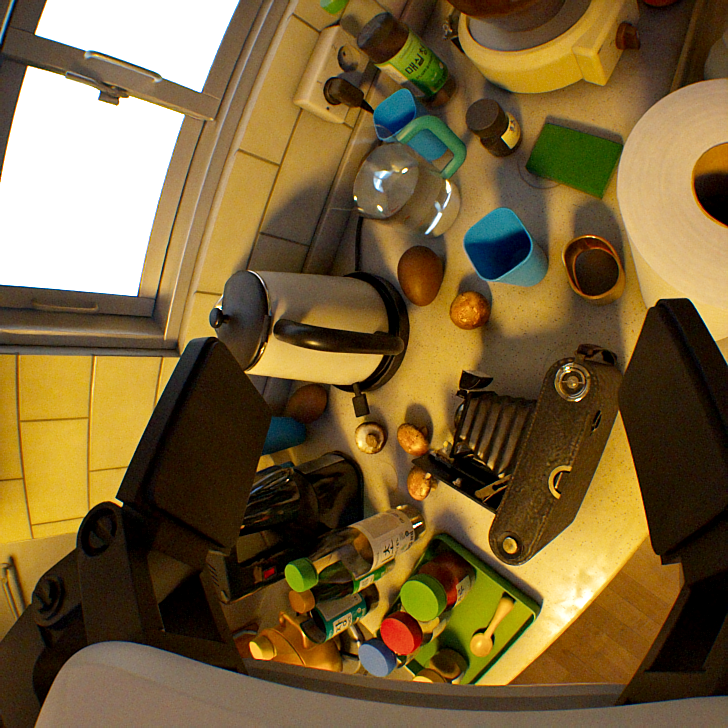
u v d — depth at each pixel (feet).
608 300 1.129
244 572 1.406
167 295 1.736
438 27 1.610
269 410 0.329
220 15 1.244
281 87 1.430
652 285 0.649
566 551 1.273
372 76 1.676
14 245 1.255
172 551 0.206
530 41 1.093
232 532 0.259
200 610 0.213
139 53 1.138
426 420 1.706
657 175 0.506
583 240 1.132
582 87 1.189
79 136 1.242
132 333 1.627
